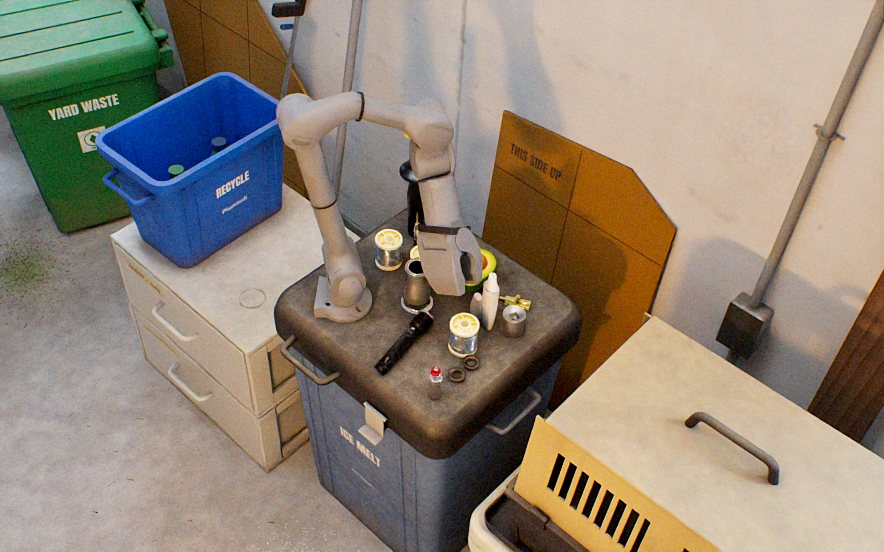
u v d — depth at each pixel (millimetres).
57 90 2512
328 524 2259
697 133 1788
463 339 1731
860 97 1527
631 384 1570
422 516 1946
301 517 2269
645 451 1479
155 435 2414
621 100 1877
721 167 1791
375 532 2227
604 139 1964
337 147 2395
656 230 1970
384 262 1900
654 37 1743
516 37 1989
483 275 1854
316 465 2267
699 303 2019
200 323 2117
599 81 1891
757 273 1864
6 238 2882
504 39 2016
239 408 2237
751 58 1626
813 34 1527
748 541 1380
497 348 1788
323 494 2314
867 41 1449
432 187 1631
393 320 1826
